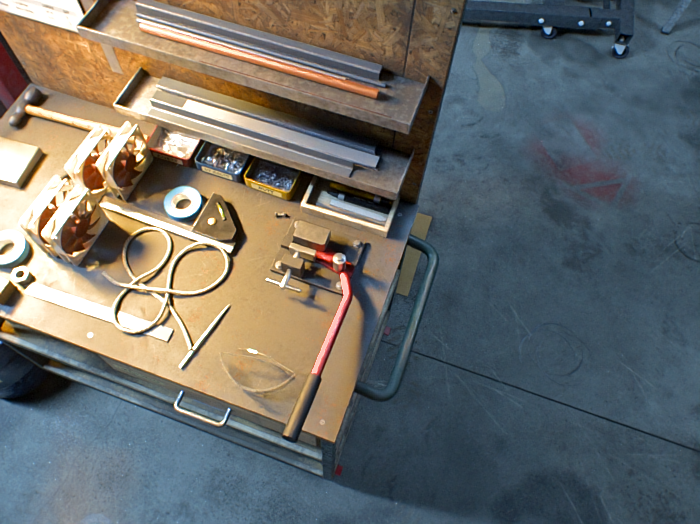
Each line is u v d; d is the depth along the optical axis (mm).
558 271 2164
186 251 1201
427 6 835
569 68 2635
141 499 1774
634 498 1809
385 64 956
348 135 1126
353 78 958
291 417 973
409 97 947
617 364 2005
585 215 2279
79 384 1930
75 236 1144
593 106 2535
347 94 947
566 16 2579
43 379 1918
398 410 1916
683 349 2036
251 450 1713
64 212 1098
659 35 2746
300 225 1176
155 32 985
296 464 1650
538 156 2405
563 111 2518
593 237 2234
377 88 954
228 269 1179
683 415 1930
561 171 2373
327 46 967
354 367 1098
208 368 1090
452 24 846
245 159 1292
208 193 1267
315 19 927
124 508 1762
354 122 1107
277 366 1095
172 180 1280
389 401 1928
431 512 1777
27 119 1348
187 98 1177
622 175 2371
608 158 2408
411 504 1786
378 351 2006
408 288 2113
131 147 1318
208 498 1780
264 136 1117
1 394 1845
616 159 2407
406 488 1807
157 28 983
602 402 1944
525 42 2704
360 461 1840
